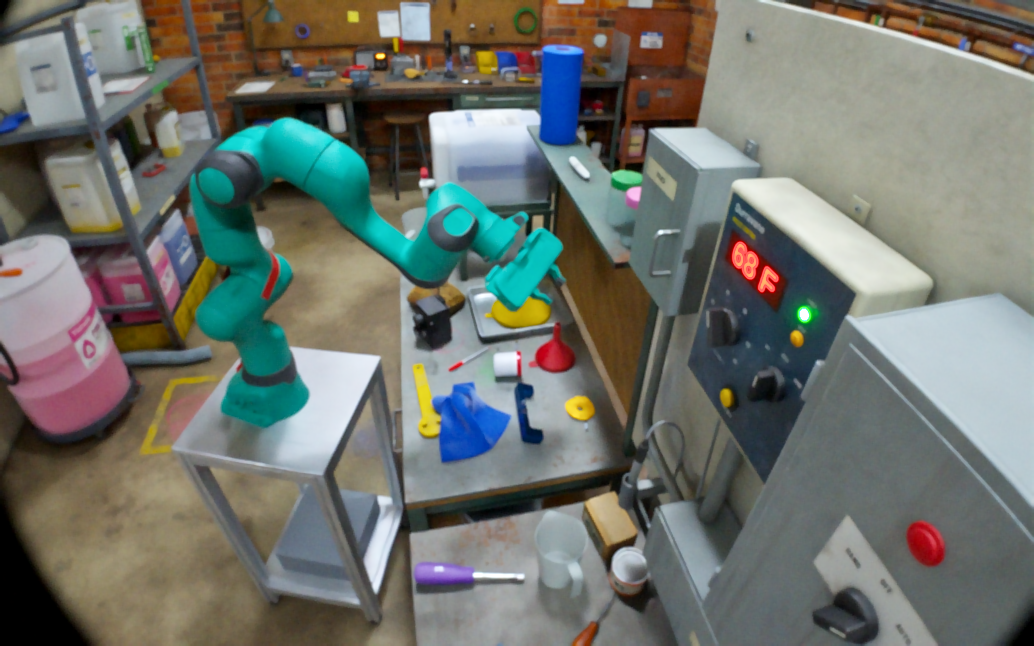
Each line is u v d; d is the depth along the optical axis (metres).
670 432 0.889
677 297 0.663
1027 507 0.191
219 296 1.017
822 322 0.413
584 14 4.313
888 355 0.270
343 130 3.813
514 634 0.846
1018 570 0.190
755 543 0.401
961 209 0.357
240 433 1.190
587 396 1.407
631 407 1.173
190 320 2.712
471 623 0.858
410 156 4.612
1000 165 0.324
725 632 0.453
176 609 1.513
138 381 2.269
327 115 3.742
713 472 0.754
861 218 0.451
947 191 0.367
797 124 0.524
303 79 3.748
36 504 1.714
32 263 1.724
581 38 4.416
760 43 0.567
